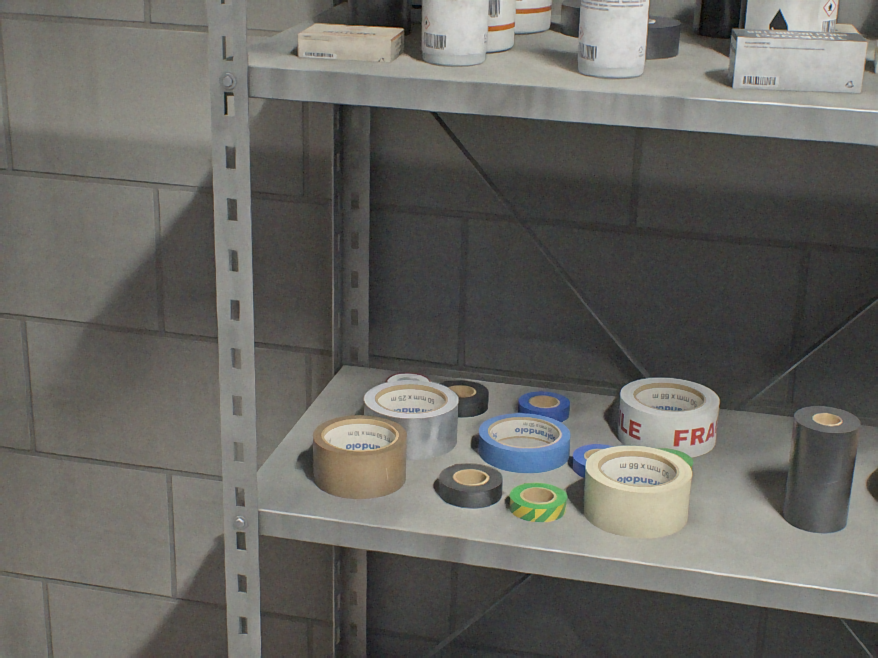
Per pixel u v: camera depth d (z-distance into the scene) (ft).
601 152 5.583
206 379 6.330
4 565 6.935
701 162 5.506
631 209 5.631
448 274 5.900
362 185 5.779
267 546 6.550
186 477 6.526
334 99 4.319
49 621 6.987
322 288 6.052
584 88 4.145
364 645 6.522
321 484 4.998
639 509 4.711
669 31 4.577
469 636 6.463
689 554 4.658
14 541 6.873
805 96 4.116
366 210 5.811
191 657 6.862
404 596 6.471
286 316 6.136
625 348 5.770
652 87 4.181
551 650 6.389
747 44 4.143
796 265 5.555
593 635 6.313
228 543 4.926
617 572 4.635
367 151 5.725
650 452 4.968
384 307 6.016
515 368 5.972
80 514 6.731
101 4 5.854
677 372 5.814
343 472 4.924
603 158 5.589
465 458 5.263
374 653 6.612
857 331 5.587
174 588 6.749
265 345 6.206
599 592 6.235
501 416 5.412
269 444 6.367
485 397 5.620
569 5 4.933
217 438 6.419
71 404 6.537
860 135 4.001
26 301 6.408
